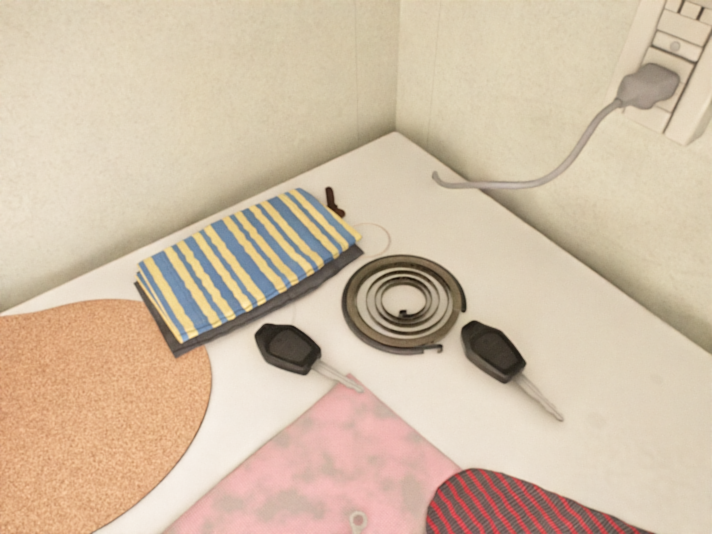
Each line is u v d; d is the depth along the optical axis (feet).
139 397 1.288
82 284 1.538
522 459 1.181
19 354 1.372
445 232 1.655
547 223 1.787
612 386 1.297
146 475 1.164
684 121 1.188
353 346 1.384
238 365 1.352
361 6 1.776
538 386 1.300
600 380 1.308
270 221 1.659
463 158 1.983
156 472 1.168
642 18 1.159
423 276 1.517
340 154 2.142
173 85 1.545
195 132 1.682
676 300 1.515
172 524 1.092
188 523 1.092
